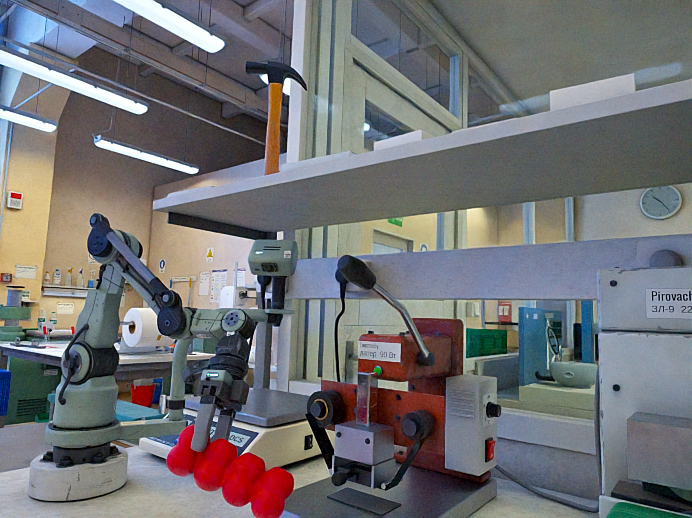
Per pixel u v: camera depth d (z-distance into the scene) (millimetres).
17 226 5272
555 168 720
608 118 540
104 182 6638
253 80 7442
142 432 868
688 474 488
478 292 927
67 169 6266
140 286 786
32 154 5417
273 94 998
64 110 6267
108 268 845
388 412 726
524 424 920
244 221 1211
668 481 497
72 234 6281
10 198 5192
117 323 834
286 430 917
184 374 716
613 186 802
